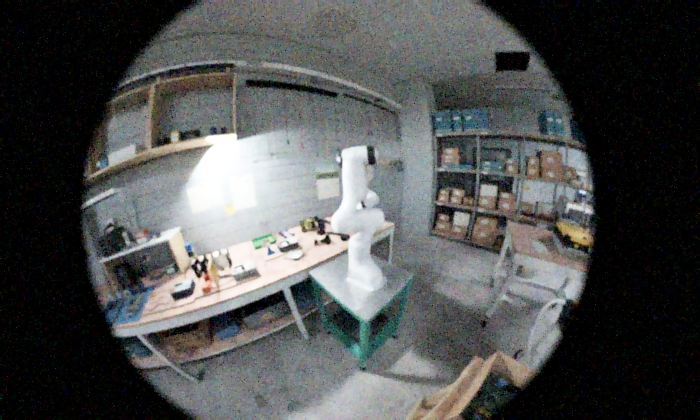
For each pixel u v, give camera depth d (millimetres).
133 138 431
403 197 2788
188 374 368
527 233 691
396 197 2698
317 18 721
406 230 2901
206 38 496
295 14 627
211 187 995
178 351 472
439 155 2422
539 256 429
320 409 453
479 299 1043
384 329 884
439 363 632
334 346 951
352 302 617
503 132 1189
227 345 701
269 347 910
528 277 928
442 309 1105
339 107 1601
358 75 1660
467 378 170
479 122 1466
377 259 928
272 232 1418
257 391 517
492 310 714
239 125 1026
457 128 1748
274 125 1218
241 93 941
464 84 1614
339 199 1869
